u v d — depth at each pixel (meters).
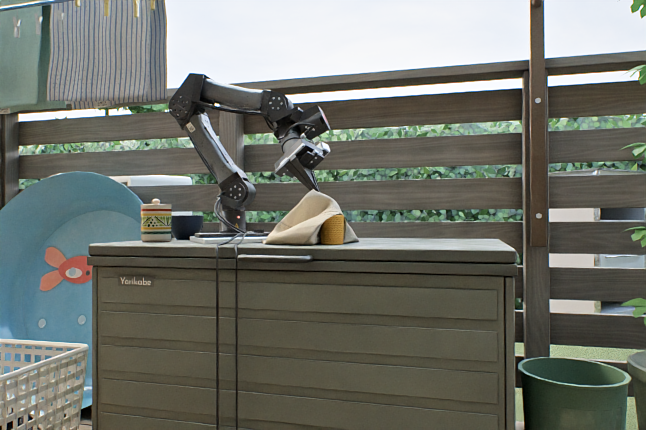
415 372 1.028
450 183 1.589
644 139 1.449
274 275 1.113
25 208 1.872
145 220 1.294
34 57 1.650
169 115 1.853
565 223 1.501
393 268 1.036
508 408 0.984
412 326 1.033
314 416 1.083
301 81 1.647
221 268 1.139
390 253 1.038
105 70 1.576
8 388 1.167
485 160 1.562
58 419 1.438
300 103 1.721
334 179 3.812
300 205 1.185
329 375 1.075
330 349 1.075
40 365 1.249
